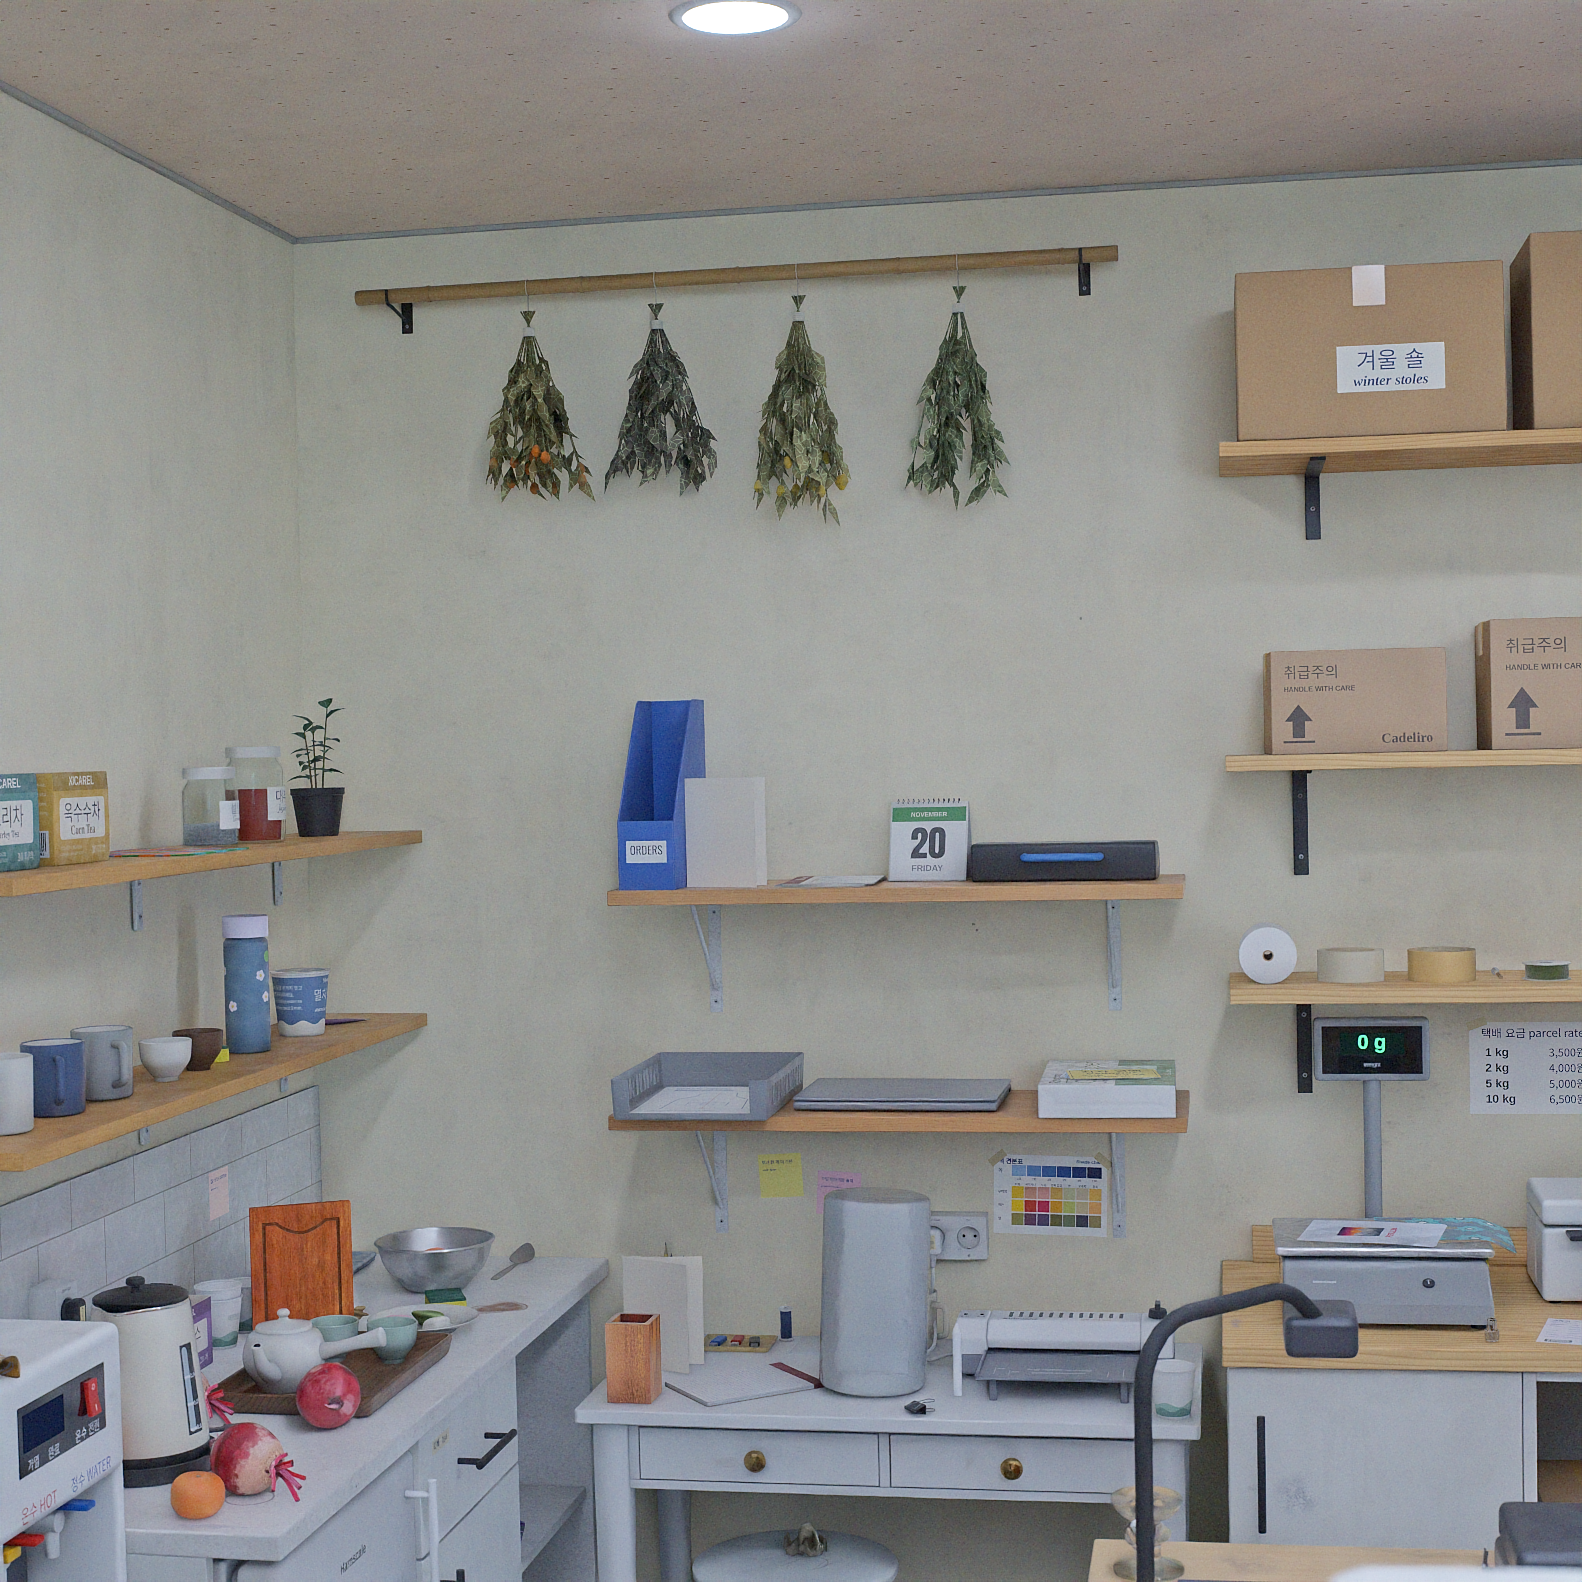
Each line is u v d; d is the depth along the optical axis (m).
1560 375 3.612
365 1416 3.212
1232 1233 4.008
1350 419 3.659
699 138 3.629
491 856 4.222
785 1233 4.144
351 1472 2.959
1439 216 3.911
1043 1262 4.066
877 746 4.096
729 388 4.127
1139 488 4.007
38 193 3.331
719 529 4.136
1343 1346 2.225
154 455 3.689
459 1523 3.411
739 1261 4.159
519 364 4.099
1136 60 3.259
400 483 4.236
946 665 4.072
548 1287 3.970
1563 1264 3.622
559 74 3.265
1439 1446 3.409
